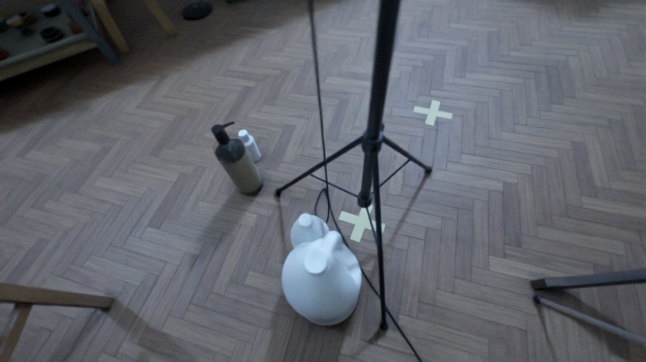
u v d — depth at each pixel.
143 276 0.754
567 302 0.641
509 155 0.850
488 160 0.847
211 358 0.643
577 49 1.058
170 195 0.878
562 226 0.729
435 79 1.040
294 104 1.036
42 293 0.557
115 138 1.024
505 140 0.878
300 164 0.897
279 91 1.078
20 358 0.677
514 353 0.601
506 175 0.817
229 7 1.424
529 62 1.045
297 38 1.242
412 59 1.108
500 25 1.170
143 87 1.158
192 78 1.161
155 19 1.425
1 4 1.409
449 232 0.745
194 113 1.055
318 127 0.969
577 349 0.595
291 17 1.331
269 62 1.173
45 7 1.287
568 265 0.680
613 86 0.953
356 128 0.953
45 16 1.301
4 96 1.205
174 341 0.668
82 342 0.683
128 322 0.698
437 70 1.064
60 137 1.050
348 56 1.150
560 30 1.122
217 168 0.916
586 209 0.746
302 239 0.558
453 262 0.706
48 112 1.128
